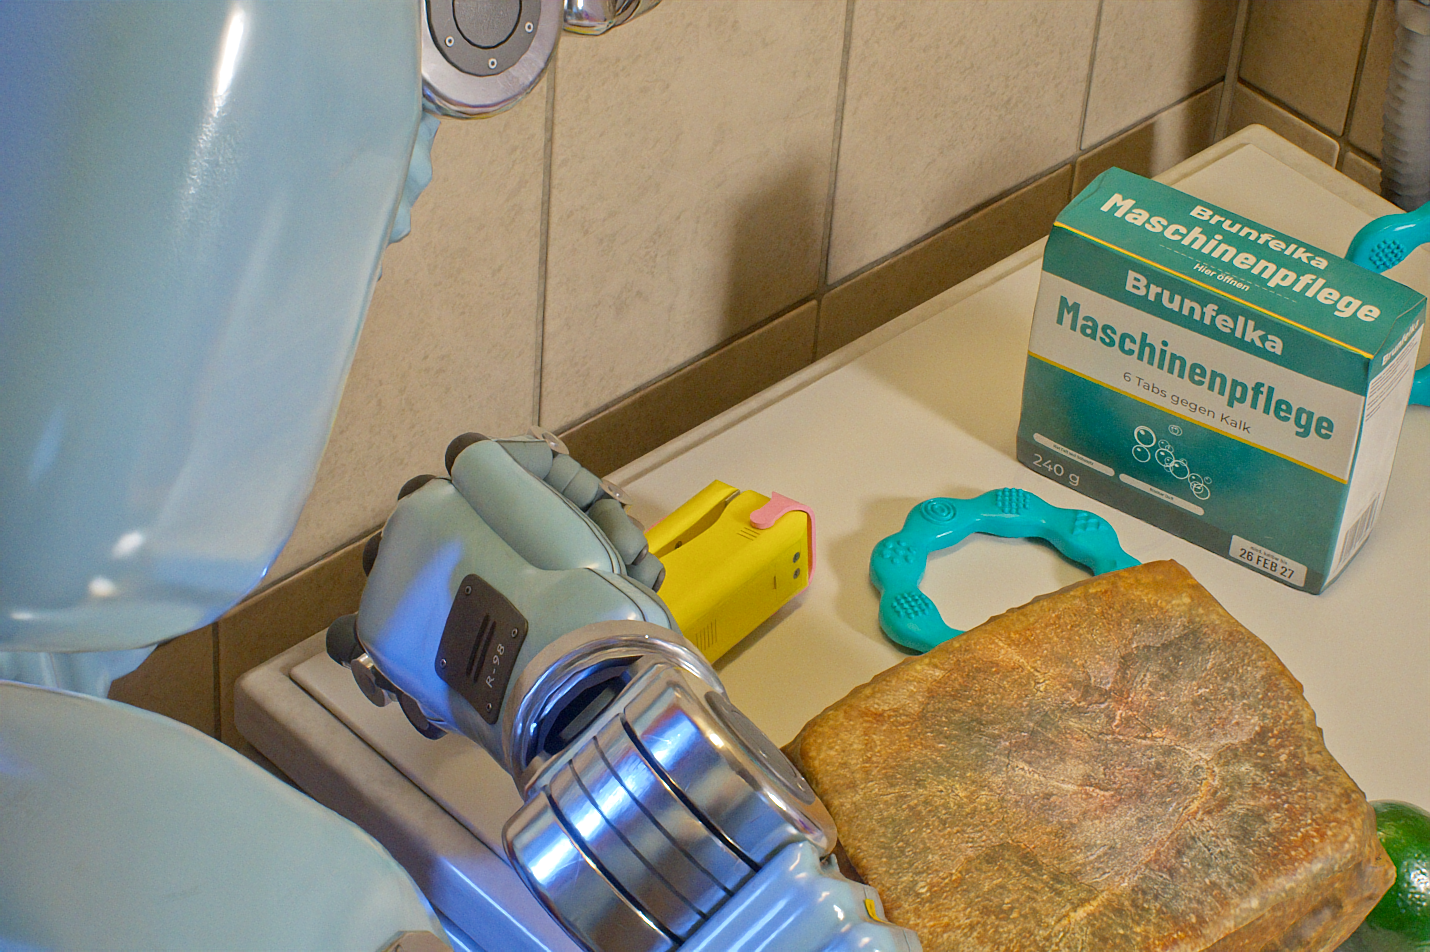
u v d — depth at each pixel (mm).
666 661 1063
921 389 1439
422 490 1177
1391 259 1390
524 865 1008
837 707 1176
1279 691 1172
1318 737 1167
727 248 1476
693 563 1299
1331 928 1153
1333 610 1359
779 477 1395
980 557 1369
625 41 1363
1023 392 1389
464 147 1331
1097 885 1135
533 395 1438
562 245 1400
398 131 589
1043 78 1571
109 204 522
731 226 1470
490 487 1155
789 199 1488
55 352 522
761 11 1411
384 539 1183
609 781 1005
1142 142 1655
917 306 1485
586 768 1014
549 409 1449
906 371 1447
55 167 520
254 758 1314
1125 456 1376
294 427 580
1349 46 1617
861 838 1148
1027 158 1595
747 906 997
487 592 1135
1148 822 1146
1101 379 1363
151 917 631
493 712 1121
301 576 1395
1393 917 1190
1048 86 1577
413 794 1264
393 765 1274
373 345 1353
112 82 521
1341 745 1307
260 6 533
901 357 1453
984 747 1163
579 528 1135
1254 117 1677
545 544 1132
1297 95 1652
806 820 1003
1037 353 1374
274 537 591
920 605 1326
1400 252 1390
